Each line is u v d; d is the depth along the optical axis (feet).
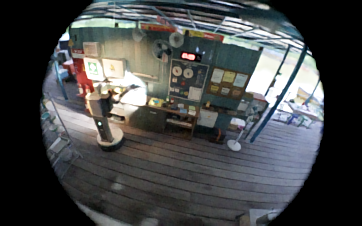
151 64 8.228
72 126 9.527
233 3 4.449
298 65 6.675
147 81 9.017
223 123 10.053
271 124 13.921
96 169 7.197
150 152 8.904
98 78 8.921
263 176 8.411
